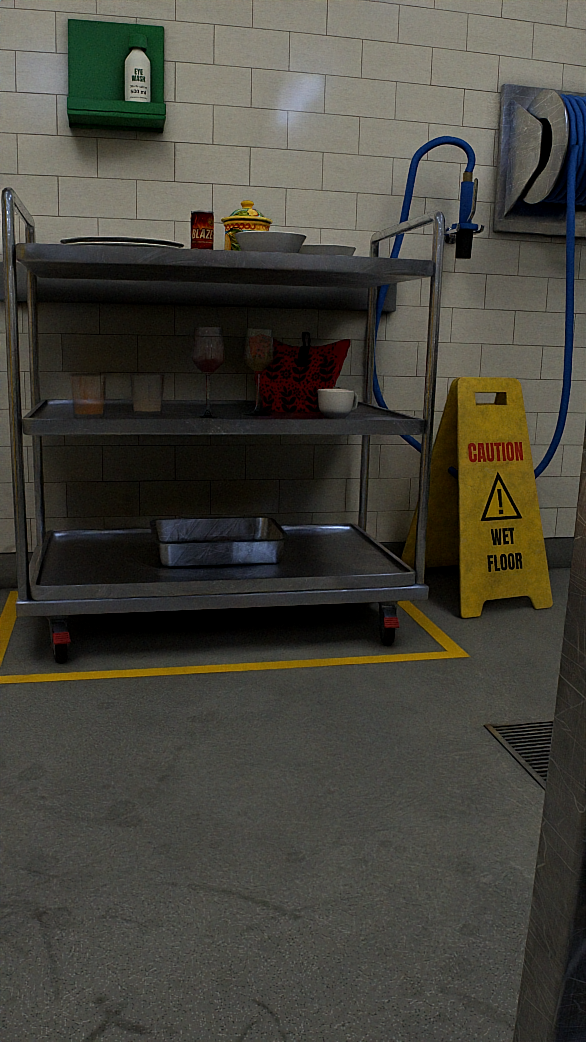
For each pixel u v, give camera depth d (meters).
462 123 2.260
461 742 1.476
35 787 1.290
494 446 2.196
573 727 0.383
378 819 1.230
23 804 1.241
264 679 1.731
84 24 1.998
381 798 1.288
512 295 2.404
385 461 2.439
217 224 2.190
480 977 0.917
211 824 1.207
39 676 1.709
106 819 1.211
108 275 1.937
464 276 2.361
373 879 1.090
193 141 2.129
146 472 2.301
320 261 1.688
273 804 1.265
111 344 2.204
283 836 1.182
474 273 2.365
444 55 2.208
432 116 2.239
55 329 2.166
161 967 0.922
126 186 2.121
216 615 2.120
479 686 1.719
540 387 2.488
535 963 0.420
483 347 2.421
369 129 2.213
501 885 1.081
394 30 2.167
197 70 2.091
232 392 2.300
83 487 2.274
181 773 1.348
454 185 2.295
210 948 0.955
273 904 1.036
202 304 2.201
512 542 2.201
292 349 2.058
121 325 2.198
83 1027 0.833
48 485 2.254
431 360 1.804
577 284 2.437
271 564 1.976
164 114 2.002
